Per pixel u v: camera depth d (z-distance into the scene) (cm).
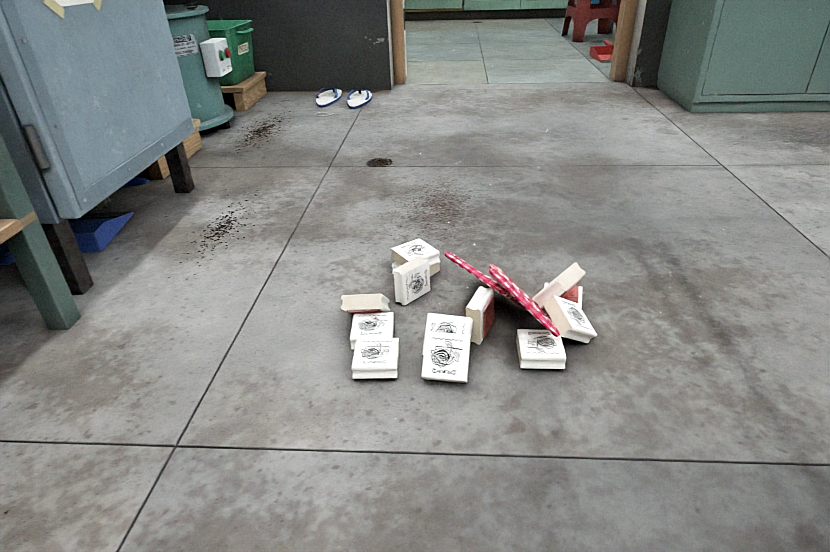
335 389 82.4
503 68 277.5
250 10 229.9
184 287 108.0
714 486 66.4
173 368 87.4
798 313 95.6
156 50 120.6
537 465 69.7
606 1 351.7
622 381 82.3
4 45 81.0
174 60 128.3
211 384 84.1
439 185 149.0
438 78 261.7
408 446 72.8
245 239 124.8
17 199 85.3
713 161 159.1
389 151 173.9
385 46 234.4
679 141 174.9
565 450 71.6
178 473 70.1
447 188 147.1
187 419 77.9
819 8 180.8
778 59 189.8
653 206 134.2
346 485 67.9
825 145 168.3
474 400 79.7
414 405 79.2
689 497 65.2
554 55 303.7
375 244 121.2
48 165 90.5
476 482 67.7
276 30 233.5
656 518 63.0
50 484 69.1
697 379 82.3
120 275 112.6
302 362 87.9
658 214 130.4
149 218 135.8
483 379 83.5
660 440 72.6
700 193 140.1
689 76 201.9
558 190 144.1
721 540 60.5
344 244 121.6
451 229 126.5
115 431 76.4
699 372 83.6
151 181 157.0
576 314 89.4
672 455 70.5
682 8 208.7
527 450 71.8
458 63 291.4
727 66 192.0
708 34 187.0
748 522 62.3
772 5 181.1
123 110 108.7
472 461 70.5
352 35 232.8
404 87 247.9
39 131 87.9
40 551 61.4
